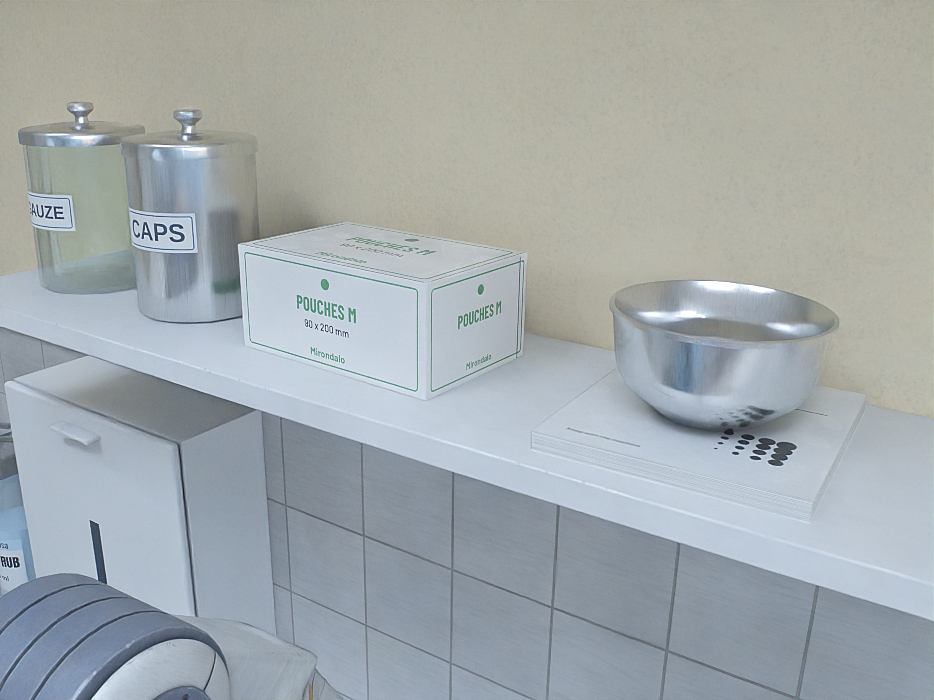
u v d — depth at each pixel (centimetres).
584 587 71.9
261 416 88.0
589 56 61.0
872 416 54.7
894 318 54.5
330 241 63.9
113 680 31.5
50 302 75.0
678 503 43.9
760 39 54.6
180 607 85.1
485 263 58.4
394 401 55.7
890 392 55.8
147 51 85.1
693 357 45.3
